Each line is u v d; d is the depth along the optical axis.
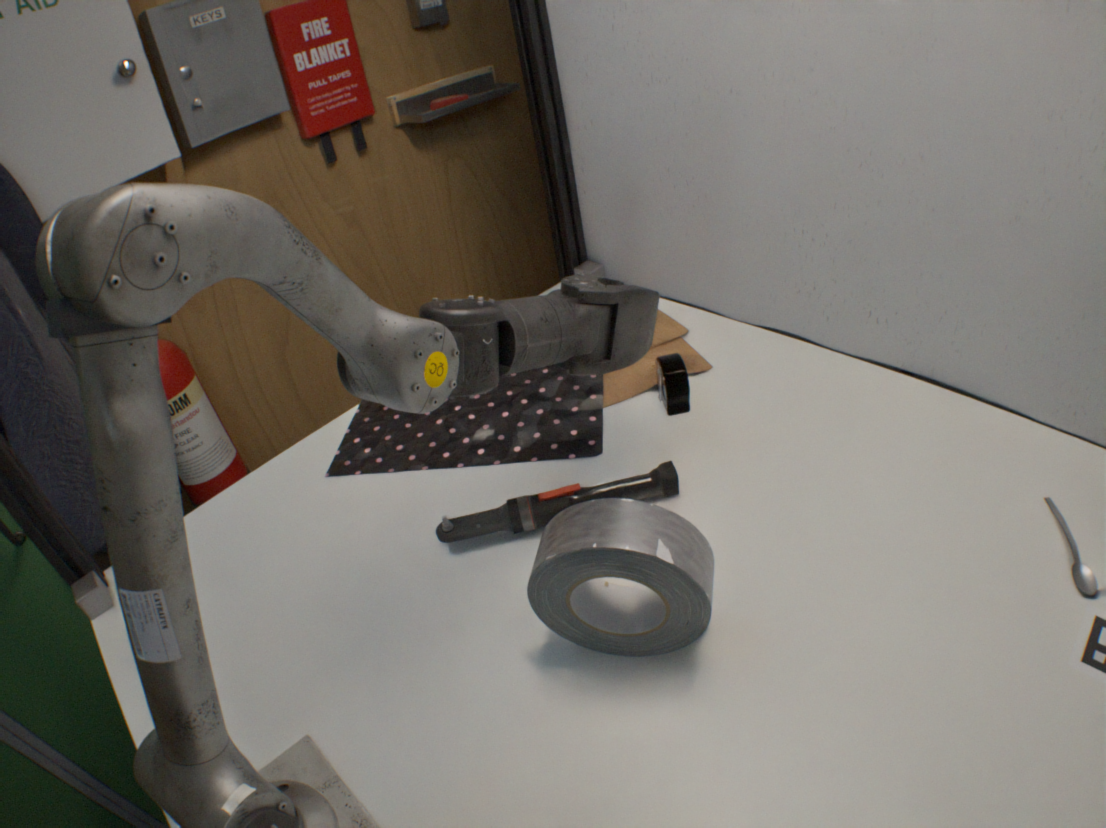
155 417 0.296
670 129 0.856
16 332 0.727
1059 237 0.550
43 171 0.854
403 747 0.502
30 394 0.749
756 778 0.433
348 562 0.685
